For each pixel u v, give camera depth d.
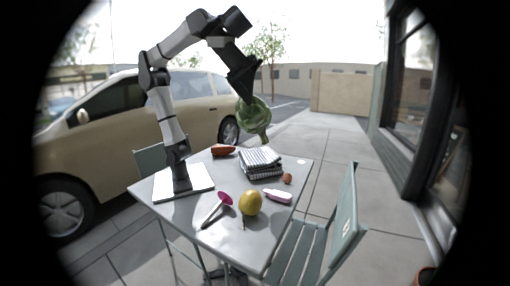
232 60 0.365
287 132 4.120
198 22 0.322
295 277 0.486
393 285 0.675
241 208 0.396
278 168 0.628
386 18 2.078
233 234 0.362
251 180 0.595
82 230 1.007
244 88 0.385
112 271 0.797
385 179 1.819
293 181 0.578
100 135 1.111
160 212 0.426
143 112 1.460
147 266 0.887
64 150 0.868
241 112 0.417
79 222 0.993
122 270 0.821
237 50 0.360
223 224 0.393
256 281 0.846
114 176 1.261
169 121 0.482
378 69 3.031
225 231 0.371
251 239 0.348
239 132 3.075
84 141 0.999
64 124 0.877
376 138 2.841
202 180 0.576
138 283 0.763
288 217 0.411
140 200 0.480
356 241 0.269
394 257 0.847
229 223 0.396
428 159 1.159
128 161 1.368
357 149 2.883
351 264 0.878
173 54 0.411
